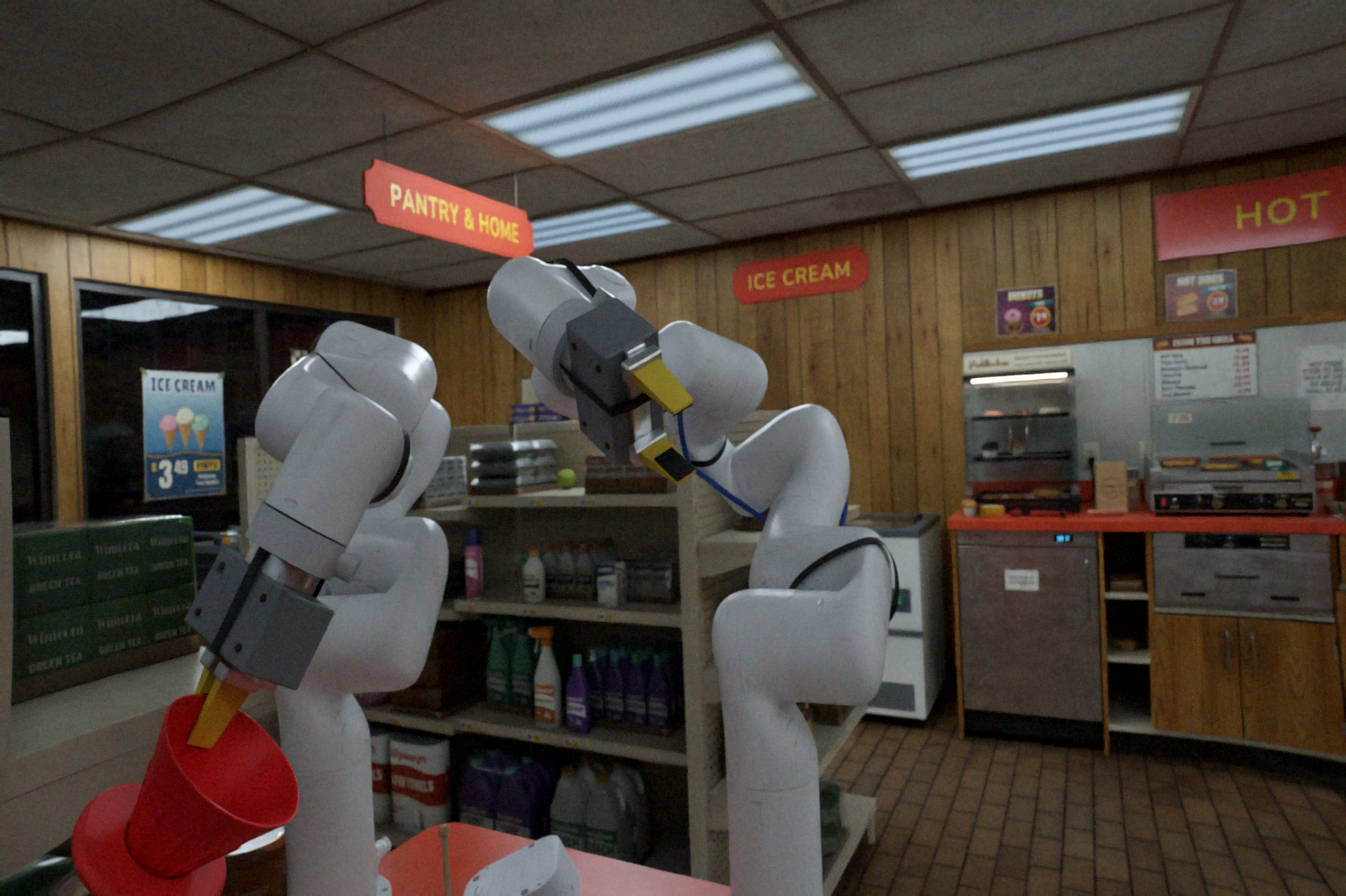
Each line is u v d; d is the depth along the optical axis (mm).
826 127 3166
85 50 2291
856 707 2766
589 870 972
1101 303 4102
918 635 3838
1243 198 3800
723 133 3170
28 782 753
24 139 2929
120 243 4217
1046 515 3618
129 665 992
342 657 859
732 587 2418
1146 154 3703
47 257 3934
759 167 3614
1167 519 3370
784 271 4861
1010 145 3468
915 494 4541
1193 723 3303
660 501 2386
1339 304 3666
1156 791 3120
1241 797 3056
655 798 2746
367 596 900
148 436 4374
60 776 771
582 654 2876
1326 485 3531
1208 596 3273
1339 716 3101
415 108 2785
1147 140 3457
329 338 955
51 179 3326
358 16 2162
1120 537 4059
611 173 3593
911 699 3866
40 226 3919
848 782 3358
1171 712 3339
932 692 4013
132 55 2313
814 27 2355
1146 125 3288
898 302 4569
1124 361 4053
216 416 4730
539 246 4874
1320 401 3691
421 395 915
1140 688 3880
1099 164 3828
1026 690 3619
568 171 3534
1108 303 4088
